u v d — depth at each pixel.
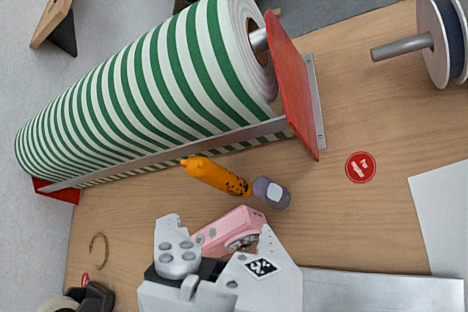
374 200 0.274
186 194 0.425
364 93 0.315
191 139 0.337
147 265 0.425
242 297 0.094
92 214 0.555
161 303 0.098
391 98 0.294
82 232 0.559
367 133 0.300
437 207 0.235
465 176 0.227
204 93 0.254
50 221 0.573
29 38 0.585
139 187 0.492
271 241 0.154
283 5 1.450
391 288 0.225
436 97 0.264
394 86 0.295
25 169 0.476
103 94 0.305
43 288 0.524
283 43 0.272
